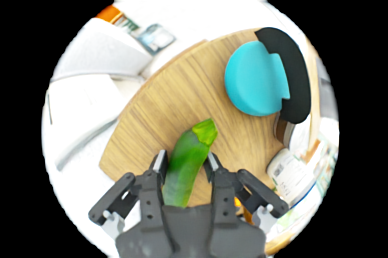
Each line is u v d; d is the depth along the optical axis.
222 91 0.086
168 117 0.099
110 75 0.348
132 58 0.455
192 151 0.075
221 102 0.091
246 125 0.102
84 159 0.129
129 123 0.101
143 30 0.482
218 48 0.065
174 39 0.581
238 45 0.061
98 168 0.163
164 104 0.092
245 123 0.101
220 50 0.066
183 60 0.073
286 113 0.059
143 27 0.458
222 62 0.072
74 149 0.097
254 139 0.111
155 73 0.151
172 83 0.083
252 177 0.057
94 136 0.186
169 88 0.085
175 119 0.100
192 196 0.178
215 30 0.519
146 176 0.062
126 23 0.256
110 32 0.127
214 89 0.085
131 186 0.053
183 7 0.335
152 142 0.113
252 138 0.110
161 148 0.117
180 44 0.615
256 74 0.053
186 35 0.565
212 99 0.090
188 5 0.313
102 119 0.229
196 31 0.539
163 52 0.648
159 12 0.356
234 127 0.104
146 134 0.108
